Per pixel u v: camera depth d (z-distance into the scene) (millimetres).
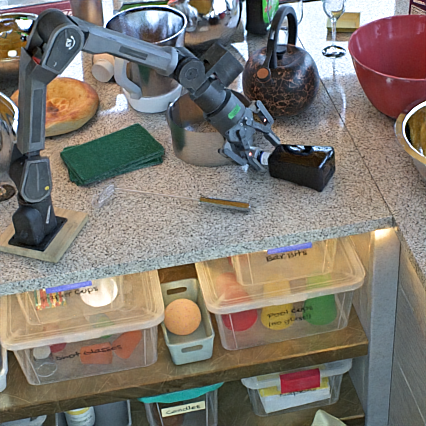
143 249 1837
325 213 1884
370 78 2024
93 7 2401
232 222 1882
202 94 1880
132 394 2079
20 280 1791
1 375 2026
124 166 2028
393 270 1992
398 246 1954
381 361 2158
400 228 1833
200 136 1985
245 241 1835
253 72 2104
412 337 1975
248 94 2132
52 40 1634
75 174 2019
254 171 2007
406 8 2524
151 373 2087
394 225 1864
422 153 1980
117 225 1899
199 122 2164
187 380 2084
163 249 1833
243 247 1841
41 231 1839
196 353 2082
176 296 2221
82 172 2012
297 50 2141
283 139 2091
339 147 2053
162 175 2019
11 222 1902
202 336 2158
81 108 2171
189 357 2086
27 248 1836
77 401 2061
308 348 2112
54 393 2060
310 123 2132
